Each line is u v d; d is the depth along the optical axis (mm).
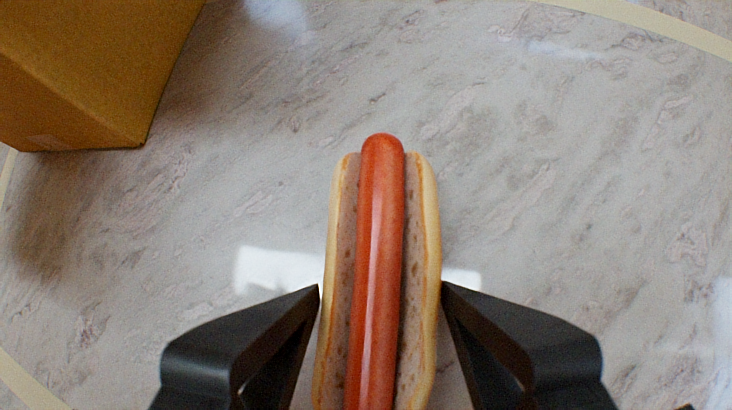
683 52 171
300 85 199
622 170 156
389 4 211
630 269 141
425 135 178
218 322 88
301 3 224
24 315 184
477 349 108
